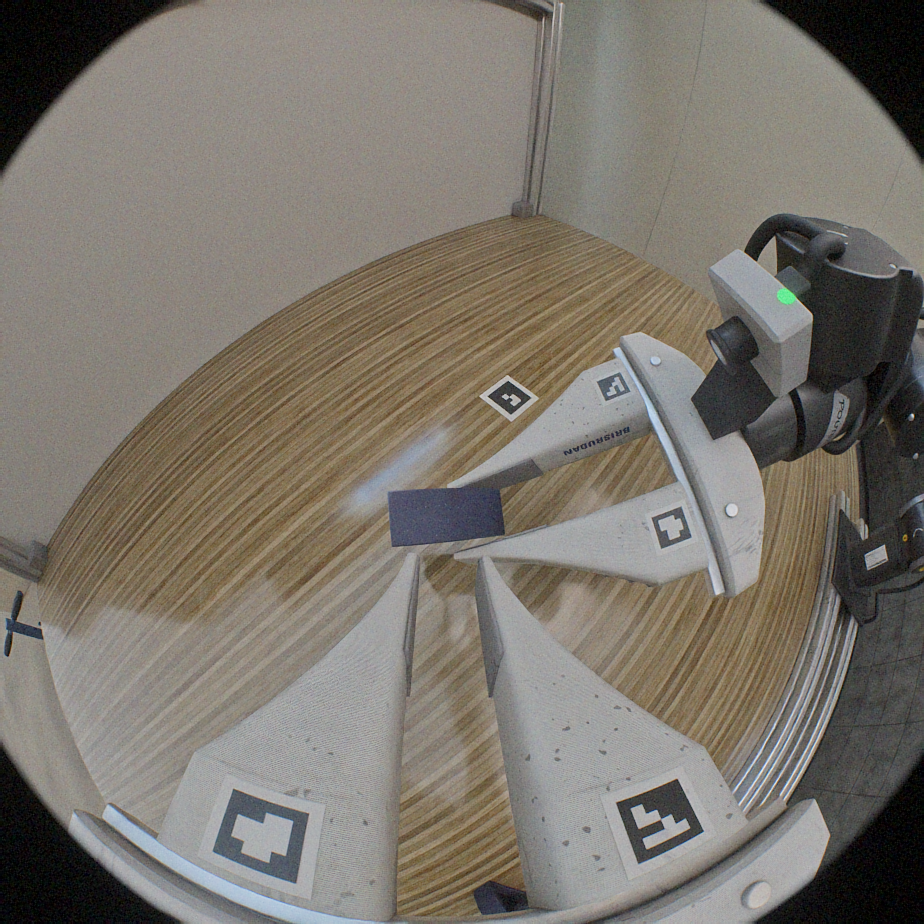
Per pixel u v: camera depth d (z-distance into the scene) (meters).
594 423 0.144
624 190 1.068
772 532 0.261
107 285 0.182
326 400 0.341
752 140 0.439
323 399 0.342
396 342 0.387
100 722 0.110
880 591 0.146
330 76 0.186
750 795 0.093
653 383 0.132
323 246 0.415
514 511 0.281
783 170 0.433
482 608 0.100
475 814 0.147
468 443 0.314
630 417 0.137
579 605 0.239
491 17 0.171
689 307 0.475
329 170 0.318
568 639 0.226
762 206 0.631
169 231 0.213
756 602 0.224
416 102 0.295
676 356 0.130
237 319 0.387
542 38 0.231
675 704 0.187
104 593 0.203
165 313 0.282
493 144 0.451
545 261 0.512
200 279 0.297
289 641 0.217
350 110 0.253
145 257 0.208
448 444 0.314
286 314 0.432
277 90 0.163
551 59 0.275
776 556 0.246
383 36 0.158
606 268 0.517
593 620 0.232
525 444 0.160
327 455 0.306
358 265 0.492
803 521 0.264
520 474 0.169
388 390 0.347
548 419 0.158
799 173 0.383
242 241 0.309
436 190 0.473
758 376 0.079
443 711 0.197
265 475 0.294
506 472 0.165
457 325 0.404
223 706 0.176
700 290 1.155
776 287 0.050
